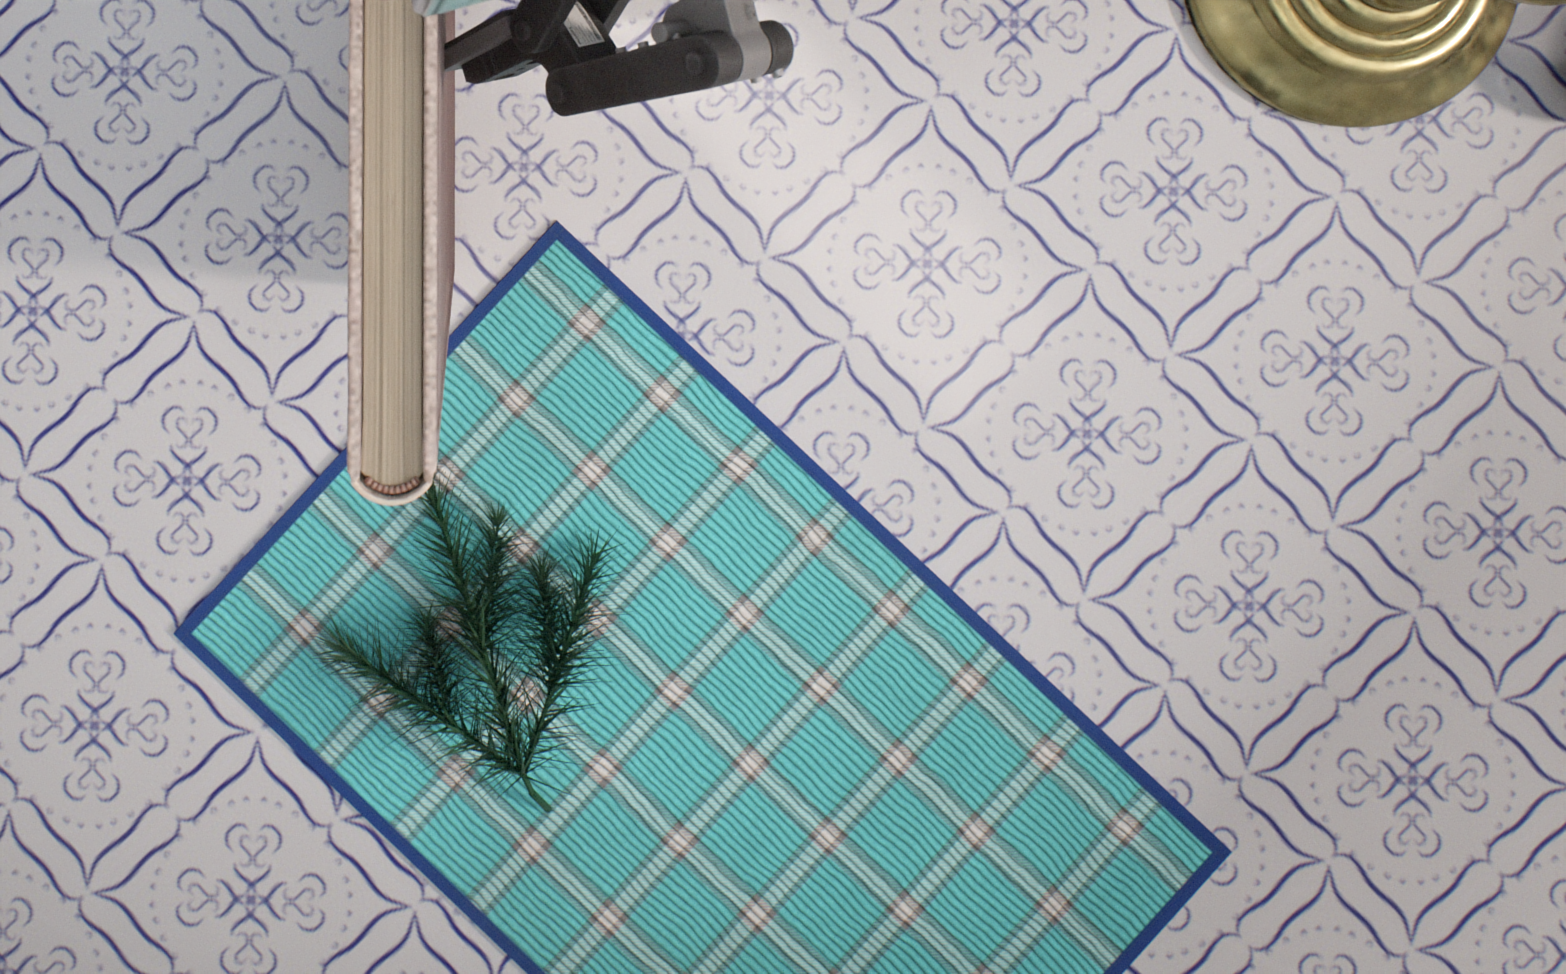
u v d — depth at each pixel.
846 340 0.510
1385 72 0.492
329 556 0.506
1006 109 0.512
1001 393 0.508
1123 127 0.512
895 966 0.498
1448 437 0.506
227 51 0.516
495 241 0.512
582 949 0.499
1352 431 0.507
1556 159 0.510
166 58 0.516
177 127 0.515
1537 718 0.502
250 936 0.503
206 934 0.503
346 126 0.514
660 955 0.499
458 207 0.513
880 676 0.502
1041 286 0.510
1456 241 0.509
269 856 0.504
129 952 0.503
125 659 0.507
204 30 0.516
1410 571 0.505
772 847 0.500
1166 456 0.507
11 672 0.508
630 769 0.502
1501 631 0.503
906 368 0.509
